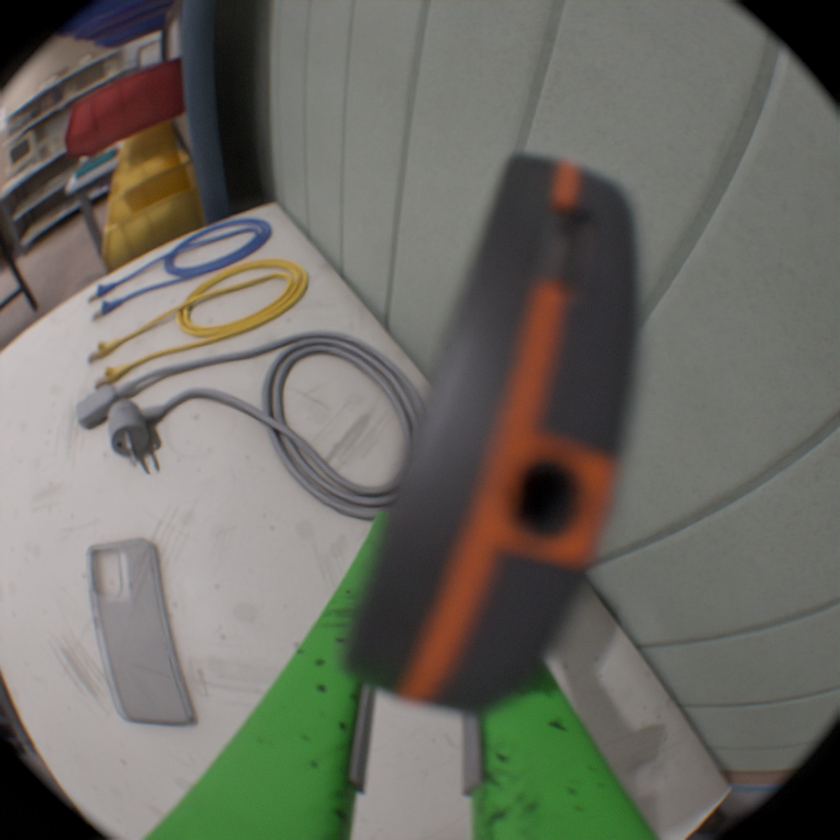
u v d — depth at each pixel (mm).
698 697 184
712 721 167
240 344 346
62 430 269
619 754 180
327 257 439
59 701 131
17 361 298
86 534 227
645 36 65
